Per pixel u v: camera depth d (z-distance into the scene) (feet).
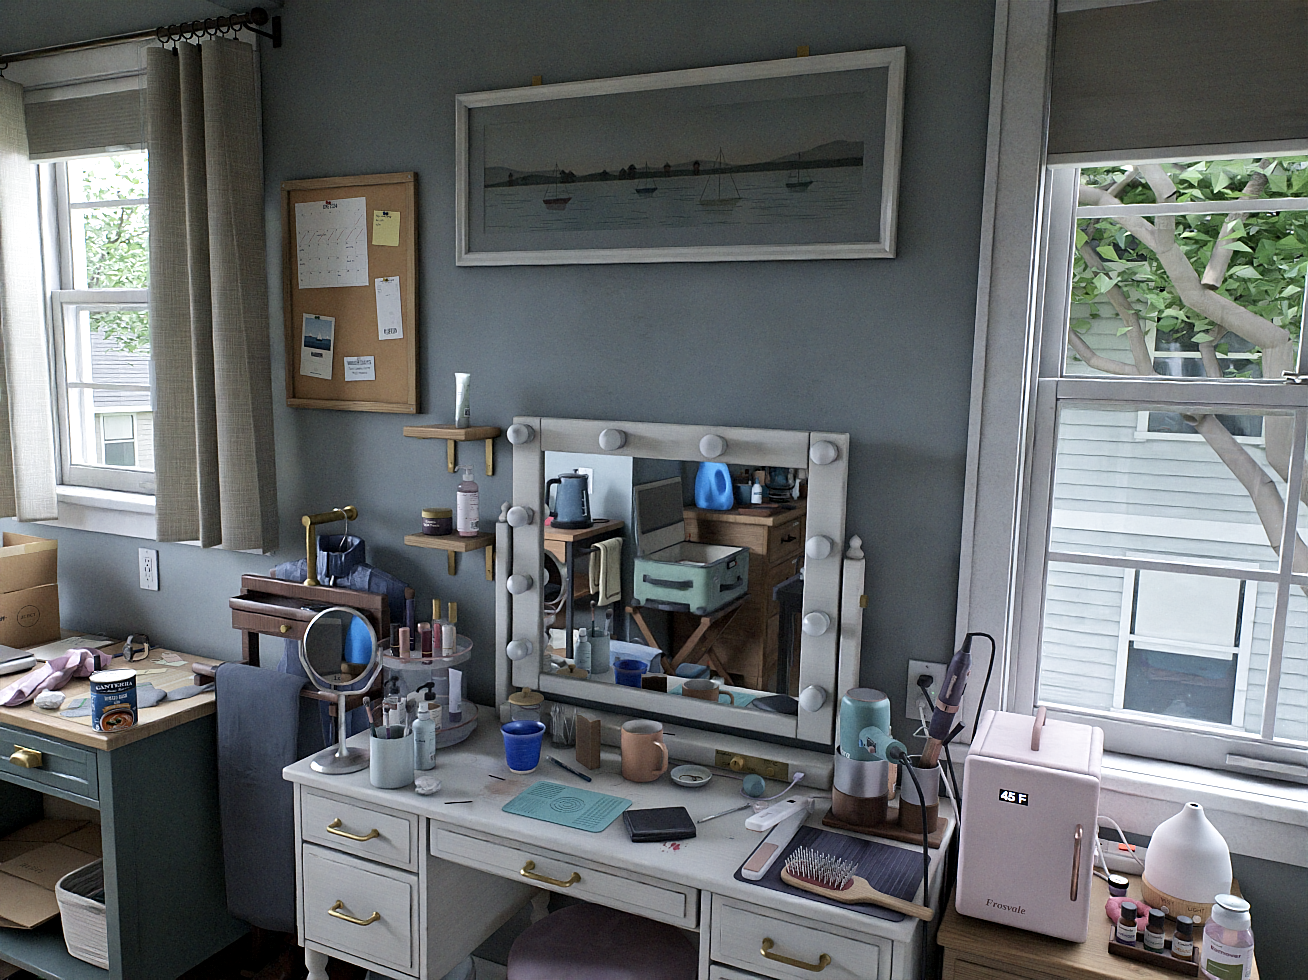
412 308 7.368
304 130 7.684
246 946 8.552
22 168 8.809
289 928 7.134
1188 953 4.569
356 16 7.357
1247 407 5.451
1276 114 5.057
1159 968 4.573
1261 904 5.445
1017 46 5.451
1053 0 5.389
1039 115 5.442
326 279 7.716
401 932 6.034
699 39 6.259
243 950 8.494
